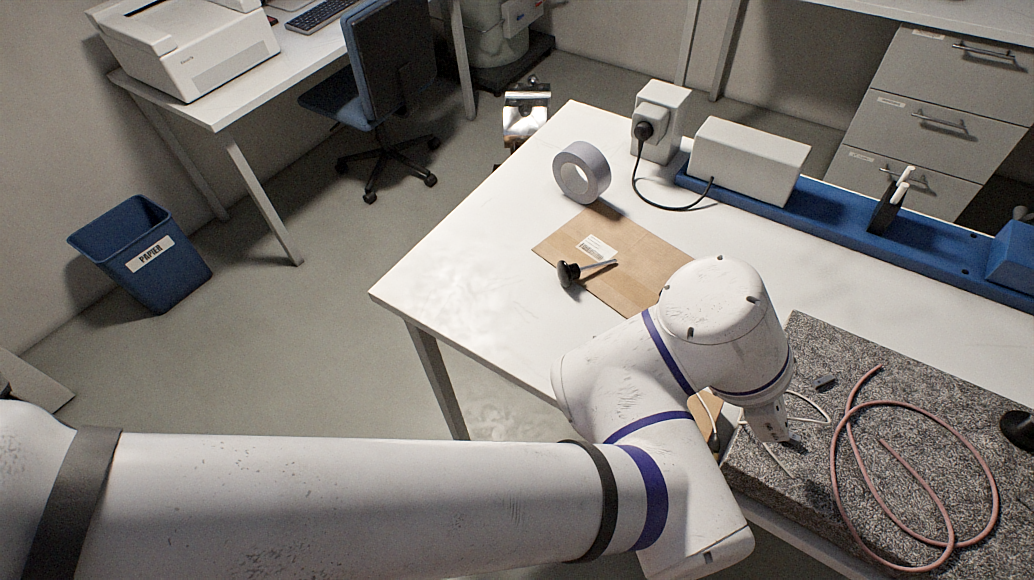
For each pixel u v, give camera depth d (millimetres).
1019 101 1694
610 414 504
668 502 424
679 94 1163
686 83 3071
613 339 539
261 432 1862
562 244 1116
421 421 1861
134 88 1888
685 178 1189
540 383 921
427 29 2170
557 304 1024
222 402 1942
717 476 463
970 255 1015
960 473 723
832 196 1131
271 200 2623
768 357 514
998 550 664
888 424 770
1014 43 1583
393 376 1977
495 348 969
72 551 204
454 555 312
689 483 447
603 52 3237
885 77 1857
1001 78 1680
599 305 1018
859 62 2505
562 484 366
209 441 266
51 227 2023
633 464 423
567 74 3215
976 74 1708
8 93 1764
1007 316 962
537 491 351
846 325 966
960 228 1058
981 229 2295
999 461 731
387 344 2066
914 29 1719
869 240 1049
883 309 983
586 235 1128
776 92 2817
